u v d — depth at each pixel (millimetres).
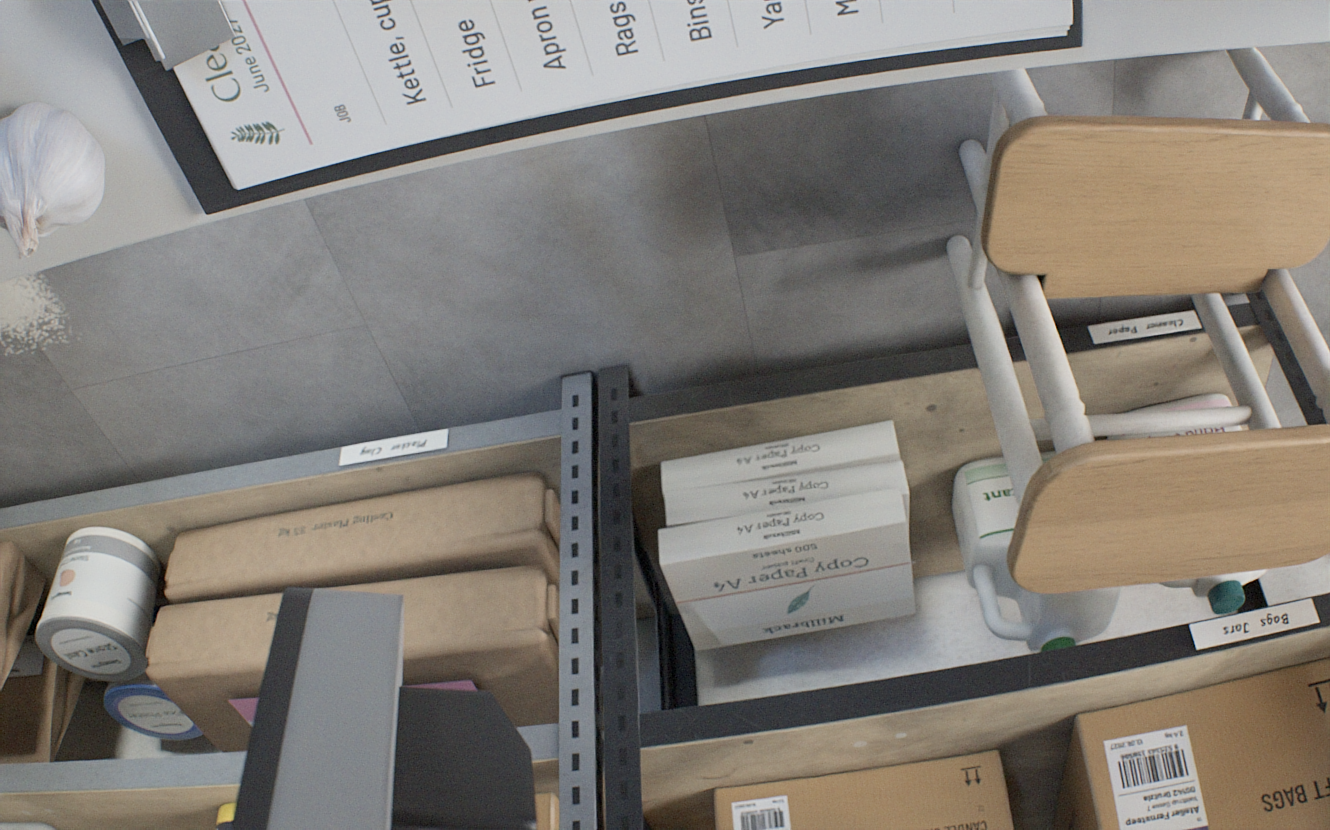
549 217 1369
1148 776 1154
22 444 1618
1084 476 995
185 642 1480
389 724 54
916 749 1256
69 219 375
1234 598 1359
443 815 55
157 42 348
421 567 1513
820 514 1448
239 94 377
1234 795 1114
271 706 54
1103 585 1132
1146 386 1483
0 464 1650
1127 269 1136
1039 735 1255
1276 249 1116
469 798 56
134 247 1356
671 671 1777
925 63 384
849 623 1583
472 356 1536
